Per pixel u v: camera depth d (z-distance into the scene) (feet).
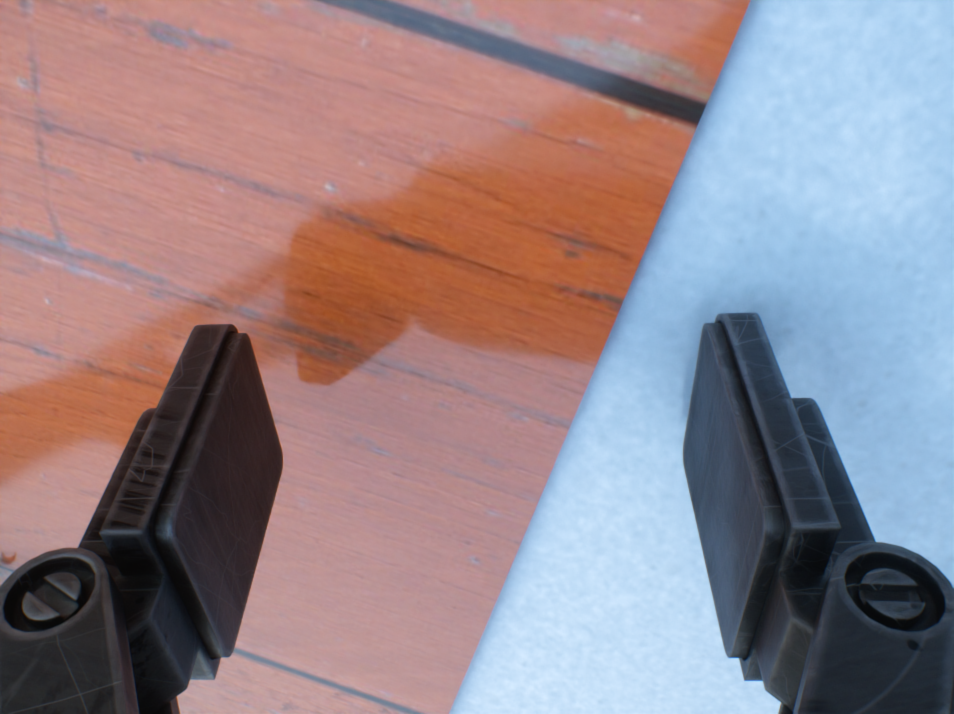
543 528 0.514
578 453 0.481
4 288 0.490
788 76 0.361
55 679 0.267
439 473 0.497
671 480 0.478
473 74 0.377
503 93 0.379
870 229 0.386
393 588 0.554
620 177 0.388
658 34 0.354
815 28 0.349
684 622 0.531
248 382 0.401
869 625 0.266
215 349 0.379
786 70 0.360
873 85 0.356
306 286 0.450
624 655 0.556
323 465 0.511
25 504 0.582
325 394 0.484
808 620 0.289
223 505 0.364
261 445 0.420
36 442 0.549
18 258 0.477
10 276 0.485
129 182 0.439
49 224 0.462
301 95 0.397
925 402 0.424
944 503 0.451
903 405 0.427
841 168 0.375
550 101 0.377
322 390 0.483
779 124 0.371
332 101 0.396
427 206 0.413
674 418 0.457
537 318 0.433
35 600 0.292
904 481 0.449
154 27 0.395
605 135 0.380
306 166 0.415
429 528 0.521
